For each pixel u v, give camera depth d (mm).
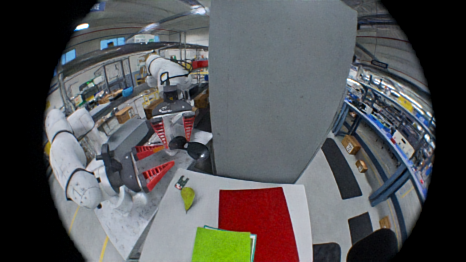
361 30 1143
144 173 190
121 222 255
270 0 140
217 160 523
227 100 340
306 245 263
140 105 3017
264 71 271
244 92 317
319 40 183
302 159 453
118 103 493
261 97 319
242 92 317
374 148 1977
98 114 362
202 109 2280
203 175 510
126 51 495
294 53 225
